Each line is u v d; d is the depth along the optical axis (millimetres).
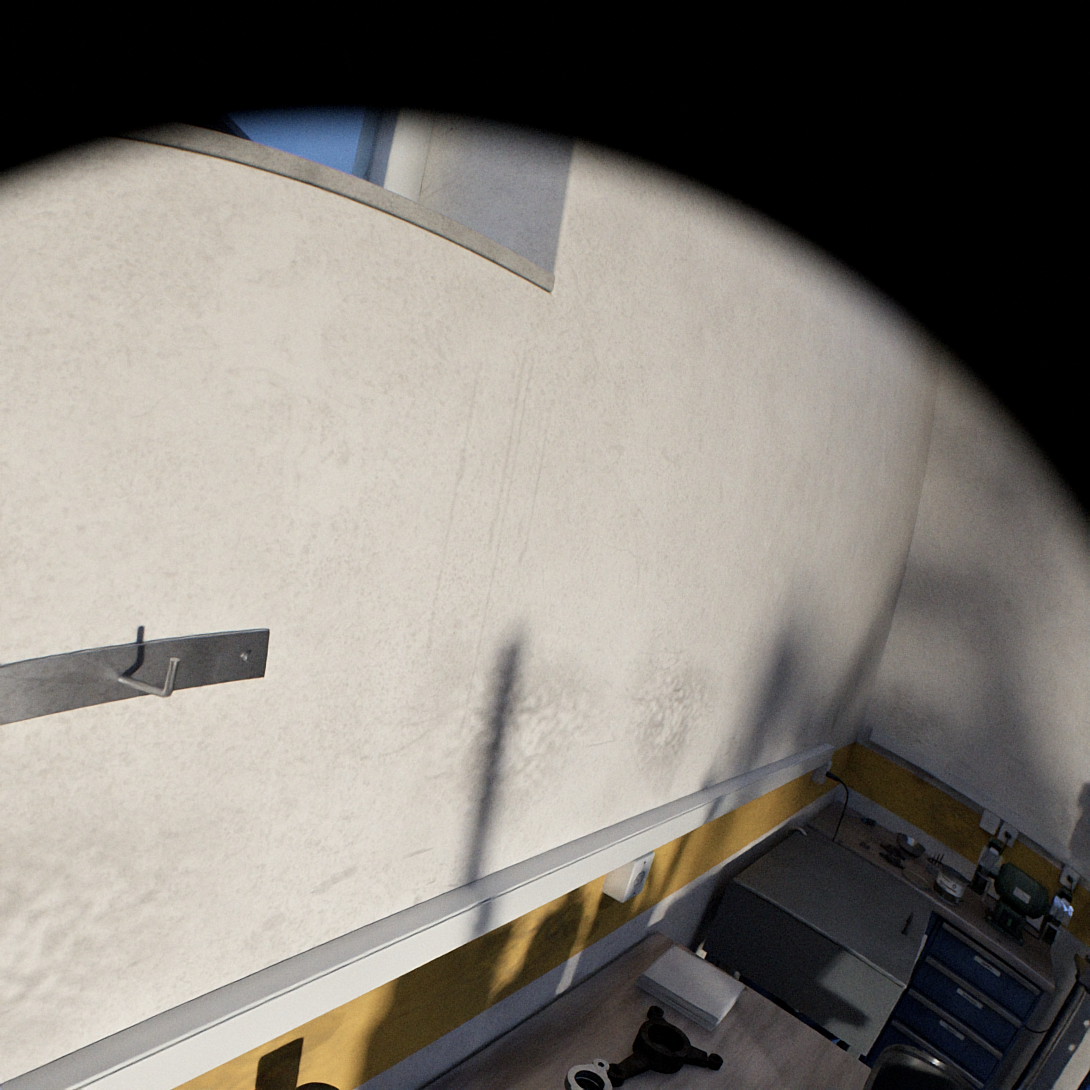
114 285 320
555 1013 1418
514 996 1318
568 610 845
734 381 813
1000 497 1823
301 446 493
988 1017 2295
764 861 2027
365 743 733
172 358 383
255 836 698
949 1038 2450
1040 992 2092
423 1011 1107
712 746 1436
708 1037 1427
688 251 584
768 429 956
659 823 1307
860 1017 1740
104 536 440
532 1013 1423
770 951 1884
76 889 588
